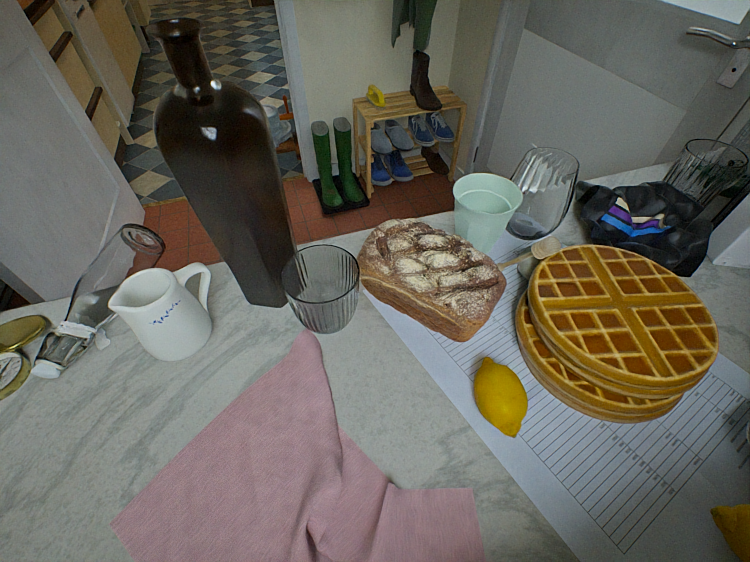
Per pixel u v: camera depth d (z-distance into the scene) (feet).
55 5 6.207
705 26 2.825
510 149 5.418
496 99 5.444
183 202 6.775
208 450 1.145
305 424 1.173
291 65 5.573
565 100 4.255
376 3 5.365
